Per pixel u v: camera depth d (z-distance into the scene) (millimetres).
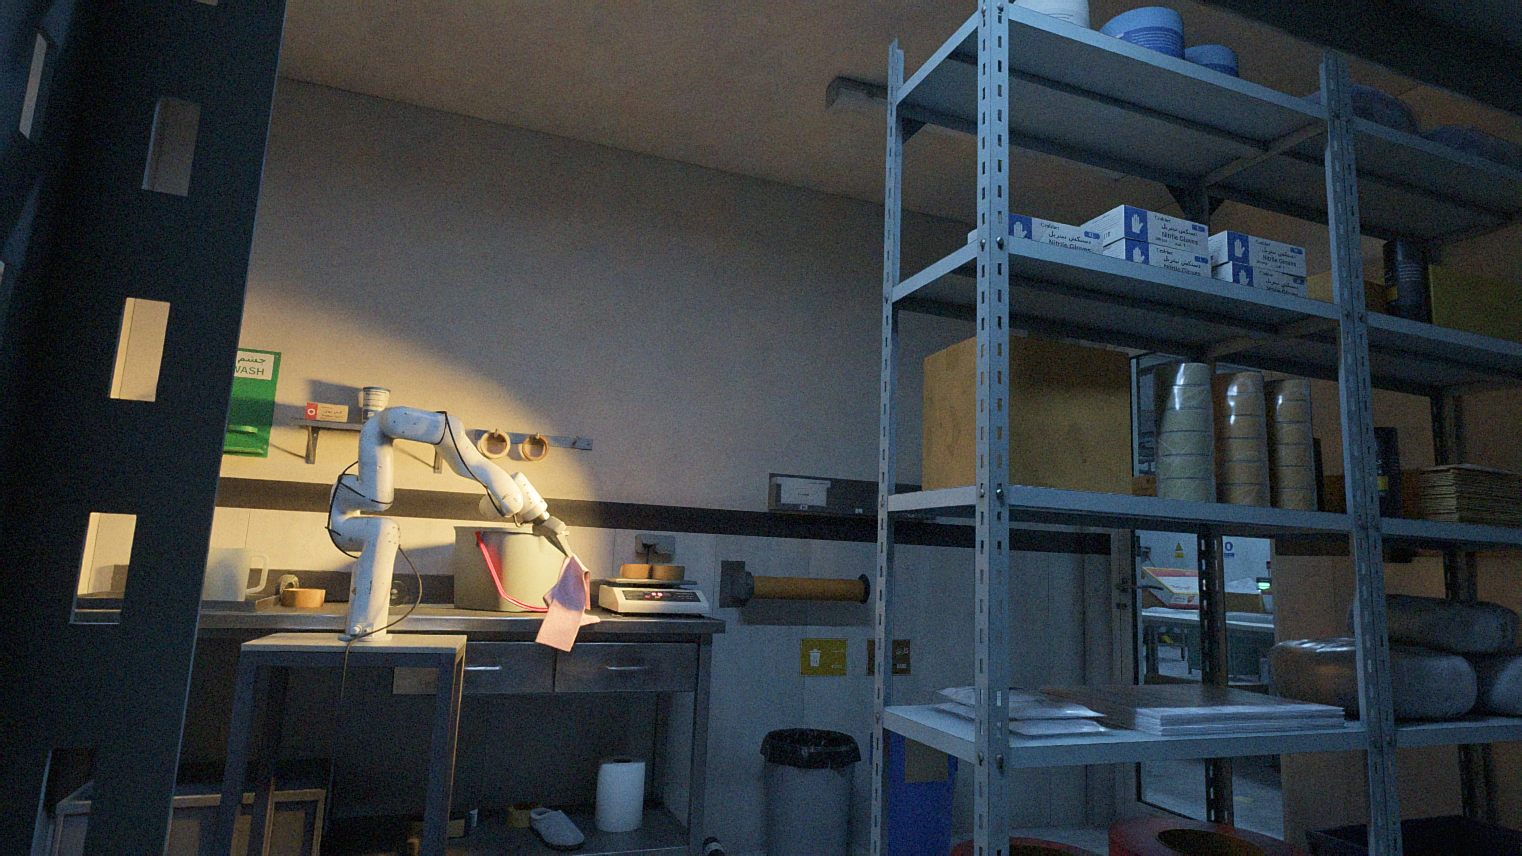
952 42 1730
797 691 3370
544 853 2475
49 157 185
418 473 2970
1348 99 1961
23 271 179
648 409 3301
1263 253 1862
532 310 3188
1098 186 3541
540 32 2656
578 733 3050
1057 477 1621
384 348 2983
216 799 2229
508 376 3124
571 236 3279
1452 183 2269
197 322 200
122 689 185
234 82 209
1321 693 1947
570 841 2506
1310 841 2137
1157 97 1923
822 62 2751
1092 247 1682
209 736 2651
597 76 2887
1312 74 2703
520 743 2976
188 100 205
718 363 3431
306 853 2297
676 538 3273
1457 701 1900
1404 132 2026
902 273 3807
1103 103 1922
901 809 3125
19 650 180
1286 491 1803
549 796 2987
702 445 3361
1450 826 2326
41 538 184
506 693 2467
